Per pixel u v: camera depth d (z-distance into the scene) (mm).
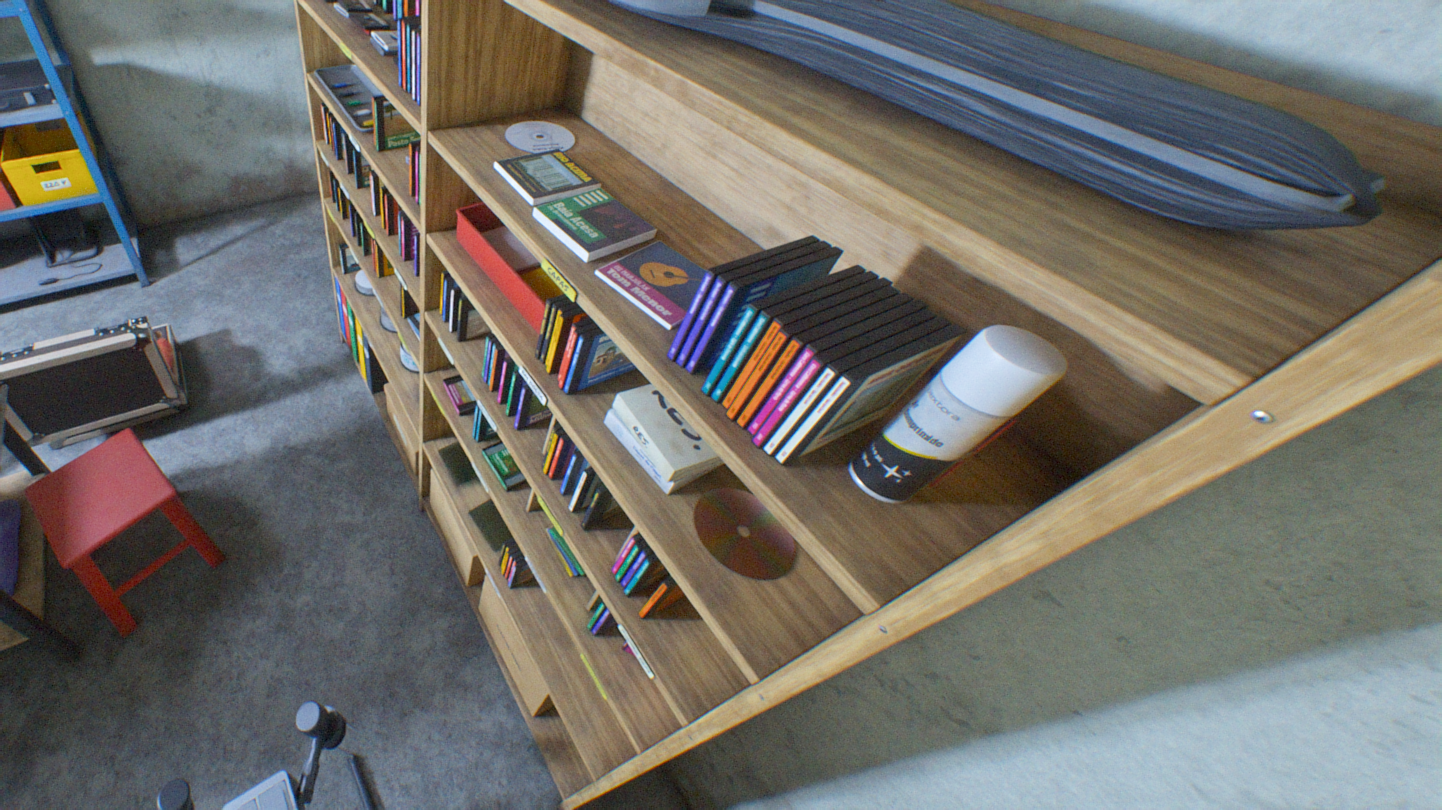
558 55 1005
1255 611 464
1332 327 271
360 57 1229
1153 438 365
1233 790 506
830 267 575
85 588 1795
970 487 520
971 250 324
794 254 558
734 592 663
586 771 1417
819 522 493
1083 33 453
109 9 2444
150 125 2817
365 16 1357
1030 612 613
